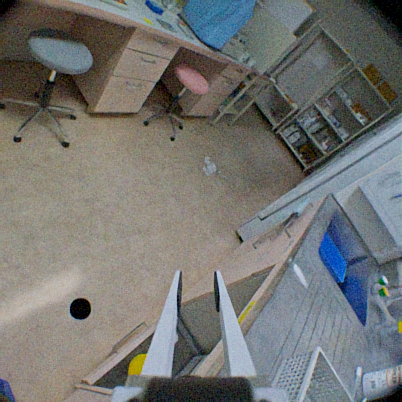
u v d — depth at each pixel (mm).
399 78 3318
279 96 4566
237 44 1934
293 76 4306
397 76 3327
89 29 1445
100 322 1072
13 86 1408
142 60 1472
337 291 811
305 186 1592
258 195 2716
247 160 3028
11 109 1323
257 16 2205
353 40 3544
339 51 3731
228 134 3081
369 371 687
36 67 1615
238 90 3756
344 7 3426
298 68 4211
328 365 429
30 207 1134
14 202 1095
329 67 3906
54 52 1010
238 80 2422
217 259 1769
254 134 3712
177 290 172
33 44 962
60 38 1088
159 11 1432
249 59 2389
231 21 1578
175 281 181
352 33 3514
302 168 4430
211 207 2051
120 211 1459
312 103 3865
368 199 1214
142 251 1411
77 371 910
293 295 629
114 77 1467
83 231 1250
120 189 1545
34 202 1159
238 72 2275
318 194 1554
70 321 997
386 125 2667
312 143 4458
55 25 1451
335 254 1379
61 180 1316
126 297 1212
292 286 647
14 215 1067
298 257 738
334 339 651
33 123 1377
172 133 2270
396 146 1217
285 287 624
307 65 4105
